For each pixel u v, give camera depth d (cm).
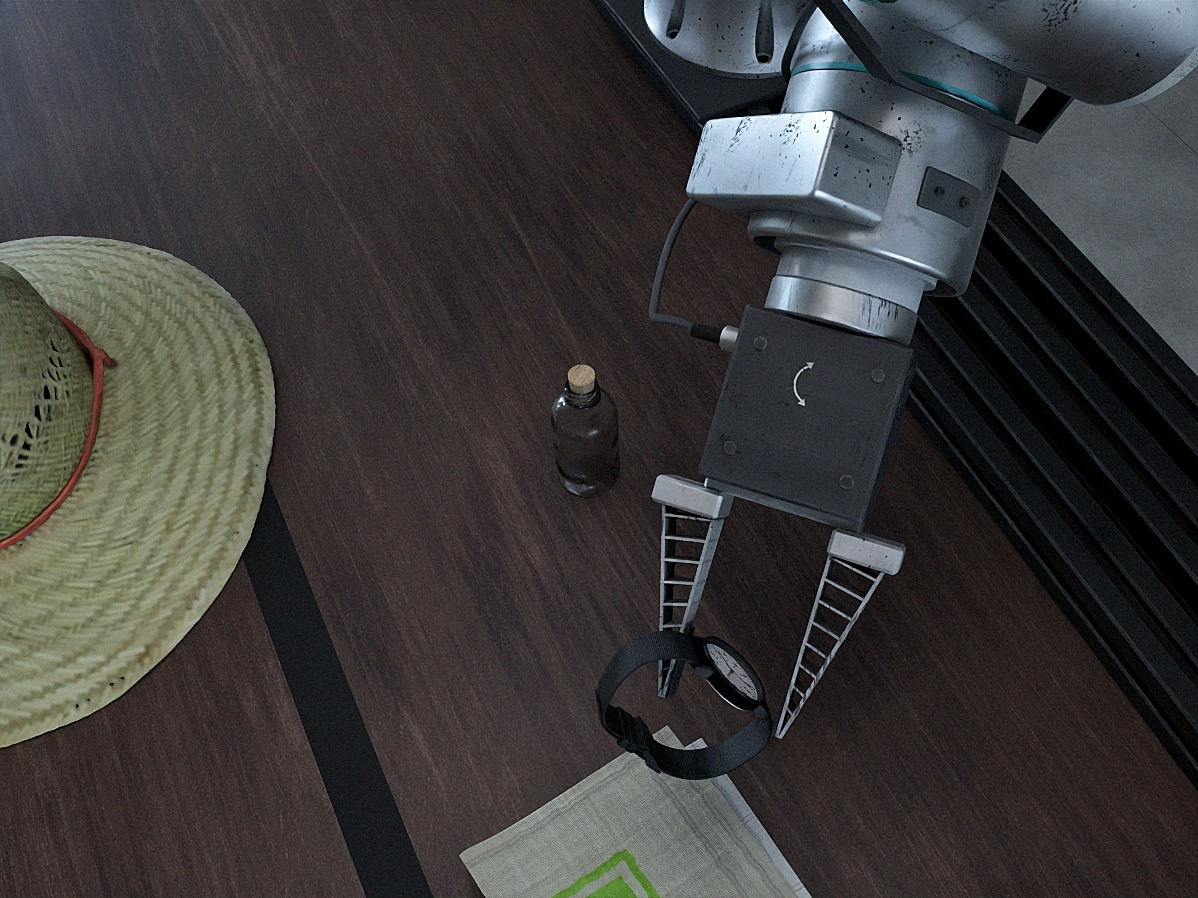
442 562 76.3
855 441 52.5
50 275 86.9
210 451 79.3
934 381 77.8
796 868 65.4
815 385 53.0
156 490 76.8
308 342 86.3
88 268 87.9
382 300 88.3
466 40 104.1
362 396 83.6
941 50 49.9
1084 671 71.0
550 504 78.4
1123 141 201.8
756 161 51.7
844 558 53.6
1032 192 195.9
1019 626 72.7
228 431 80.5
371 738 70.2
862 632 72.9
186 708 71.5
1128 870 64.7
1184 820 66.0
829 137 47.8
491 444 81.1
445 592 75.2
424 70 102.1
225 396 81.9
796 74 53.8
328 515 78.5
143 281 87.5
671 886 64.1
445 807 67.8
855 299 52.1
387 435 81.8
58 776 69.4
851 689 70.9
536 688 71.6
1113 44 43.7
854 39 48.2
